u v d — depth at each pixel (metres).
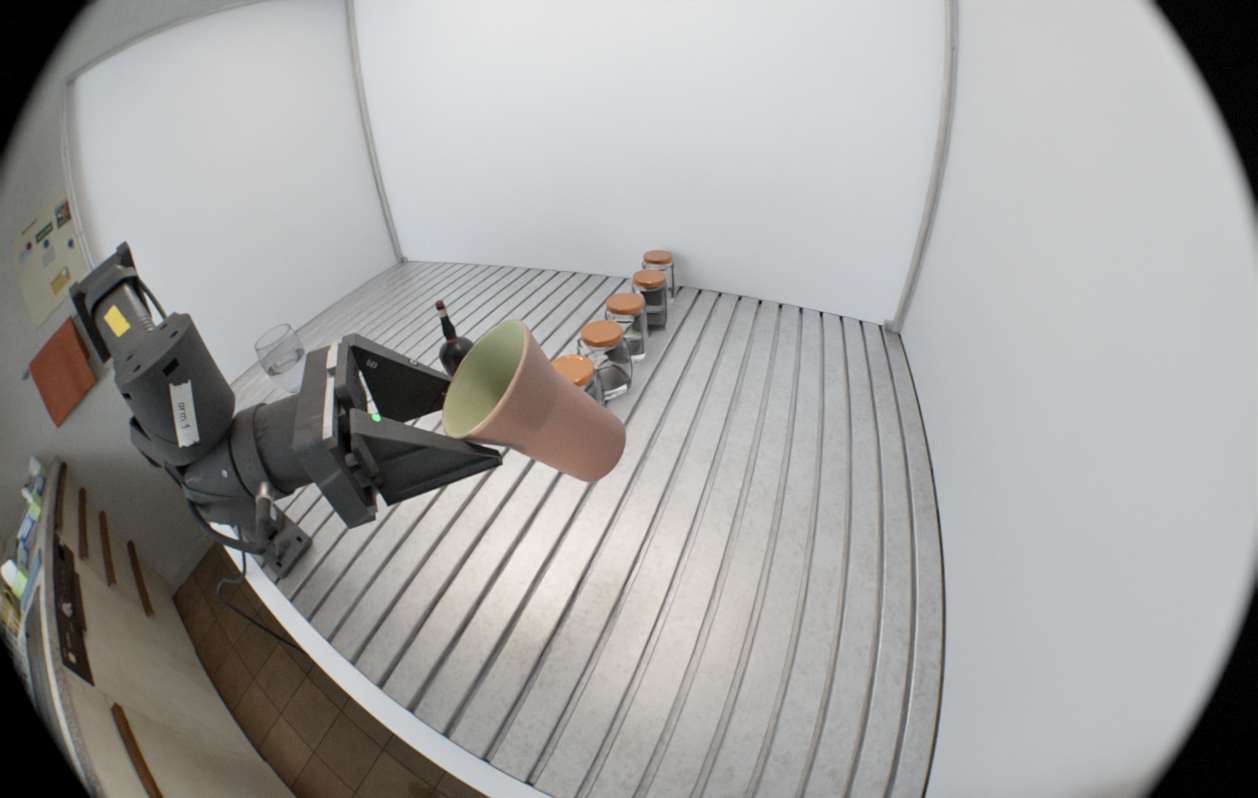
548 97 0.726
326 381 0.196
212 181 0.543
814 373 0.650
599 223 0.890
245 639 0.920
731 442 0.545
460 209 1.003
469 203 0.980
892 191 0.593
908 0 0.342
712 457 0.527
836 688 0.289
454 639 0.358
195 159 0.473
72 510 0.410
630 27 0.575
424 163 0.942
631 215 0.848
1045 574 0.183
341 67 0.733
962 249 0.452
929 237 0.594
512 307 0.878
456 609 0.378
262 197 0.695
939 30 0.352
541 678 0.324
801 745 0.253
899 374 0.637
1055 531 0.188
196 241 0.558
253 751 0.532
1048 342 0.241
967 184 0.419
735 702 0.297
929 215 0.572
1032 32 0.146
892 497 0.449
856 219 0.659
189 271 0.562
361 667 0.314
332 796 0.581
